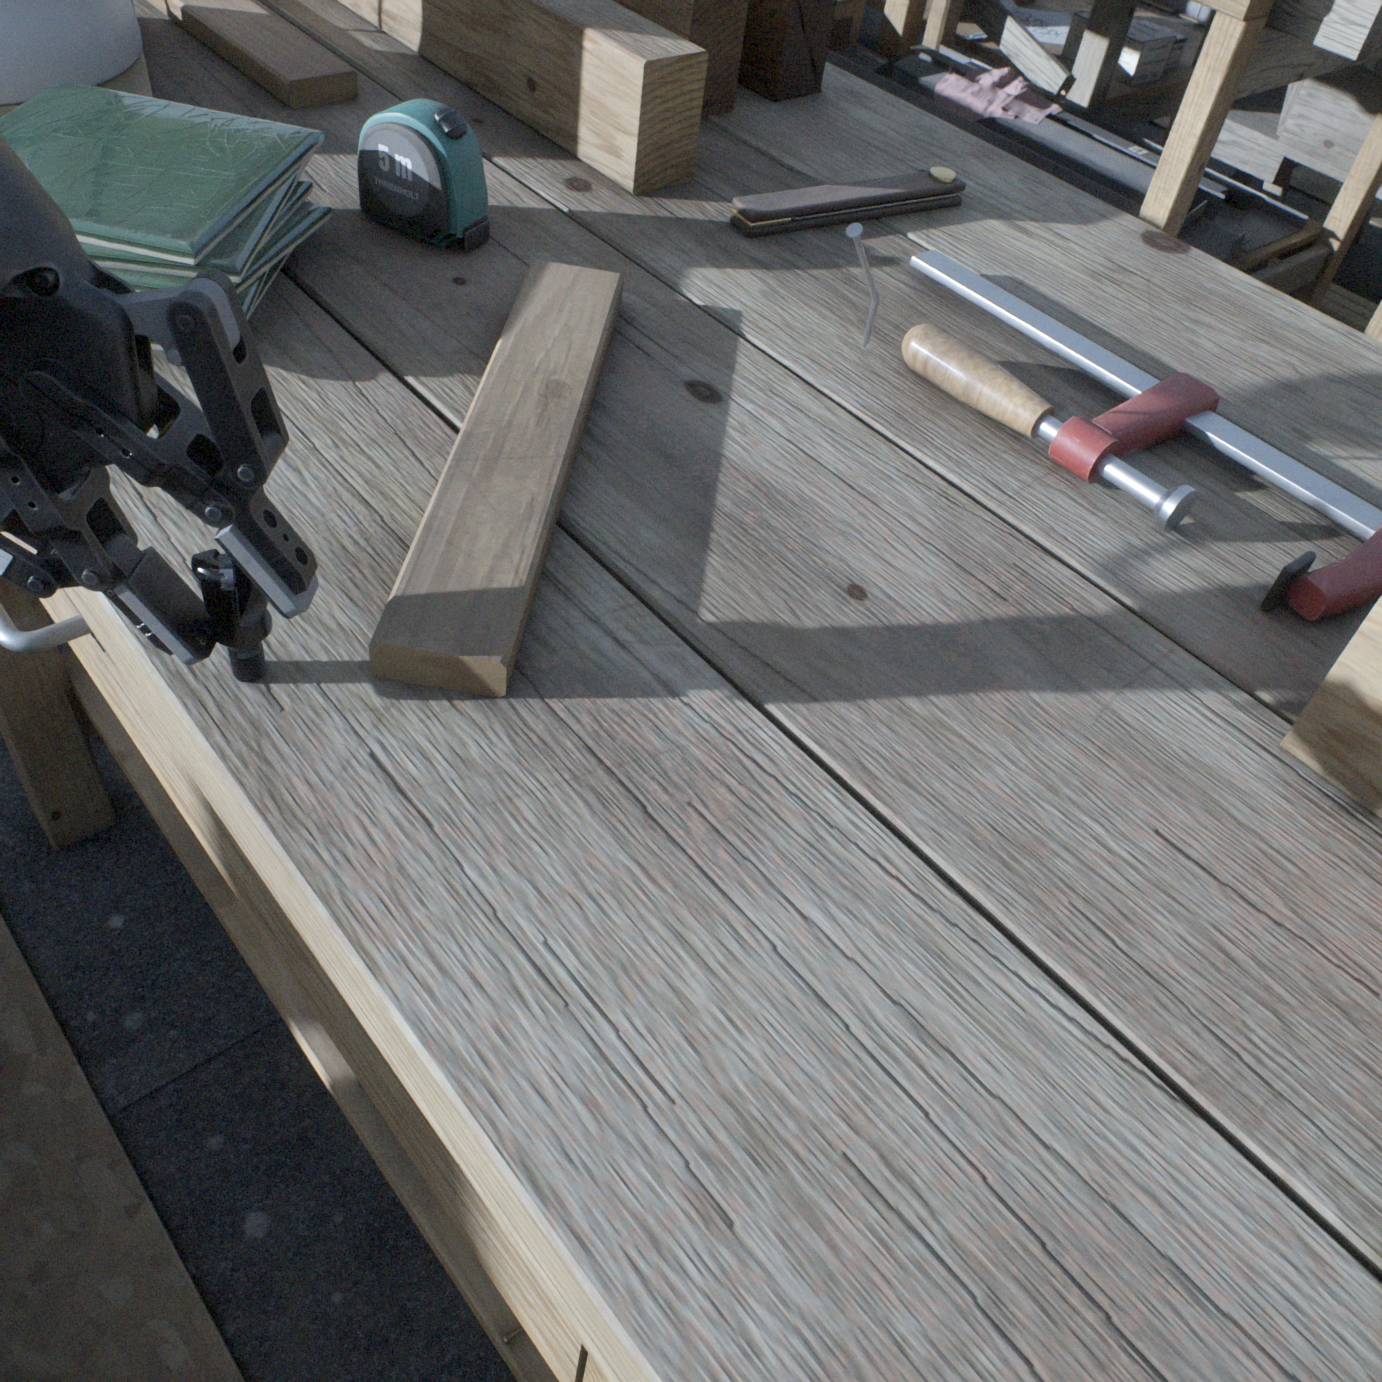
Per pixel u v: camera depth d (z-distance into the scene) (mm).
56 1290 1047
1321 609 523
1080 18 3036
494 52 811
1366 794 456
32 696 1220
